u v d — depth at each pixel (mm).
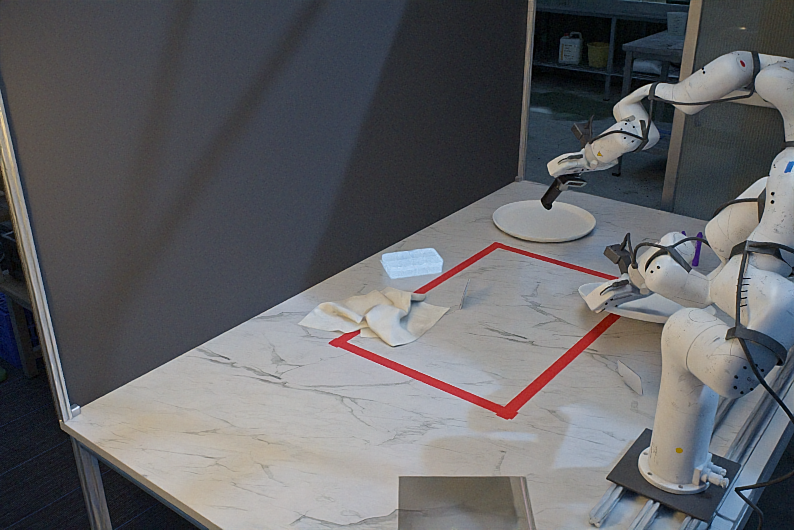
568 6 6924
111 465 1538
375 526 1325
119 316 1650
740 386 1193
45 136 1419
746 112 2810
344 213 2151
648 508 1332
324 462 1473
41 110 1401
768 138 2823
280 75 1833
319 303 2040
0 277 2868
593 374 1735
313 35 1884
